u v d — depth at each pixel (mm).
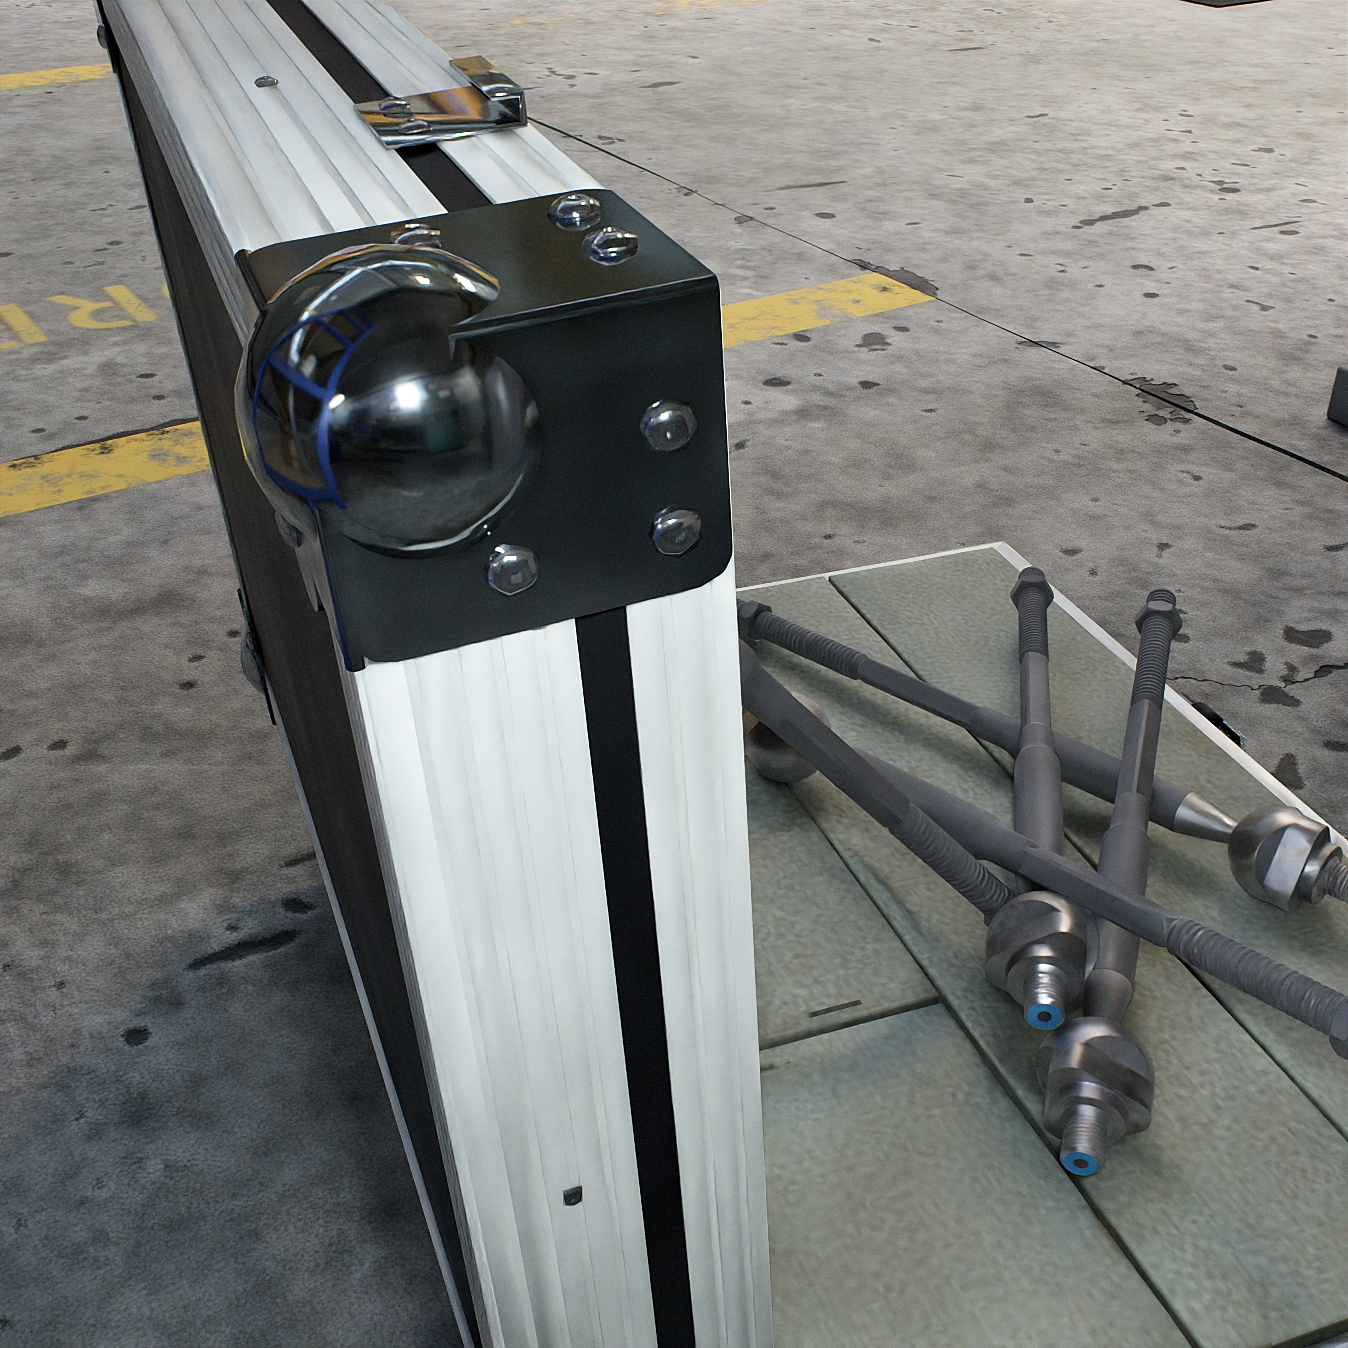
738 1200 302
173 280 572
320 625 285
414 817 233
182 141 298
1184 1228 466
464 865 240
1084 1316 441
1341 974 555
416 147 272
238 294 257
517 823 240
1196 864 605
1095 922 533
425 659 220
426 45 328
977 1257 457
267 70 319
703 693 240
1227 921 578
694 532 221
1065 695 701
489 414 200
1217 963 470
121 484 1077
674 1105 283
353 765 294
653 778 244
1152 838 618
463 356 197
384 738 224
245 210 245
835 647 699
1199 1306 444
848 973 551
